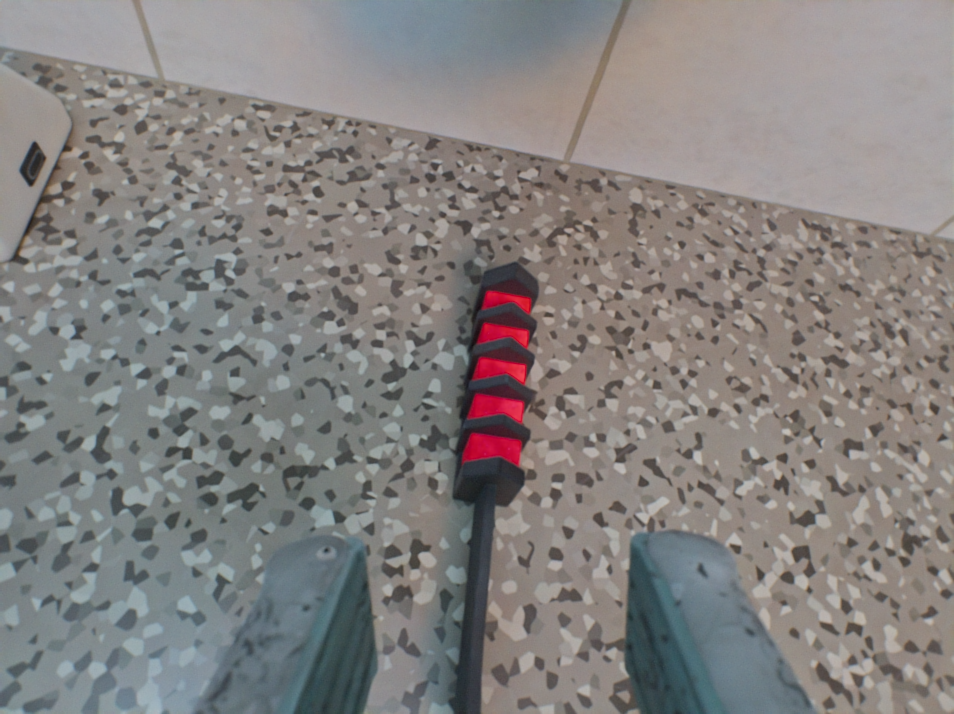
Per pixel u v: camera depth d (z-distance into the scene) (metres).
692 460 0.181
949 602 0.172
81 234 0.186
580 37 0.188
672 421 0.186
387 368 0.180
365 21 0.192
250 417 0.167
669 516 0.172
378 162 0.218
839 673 0.159
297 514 0.157
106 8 0.198
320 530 0.156
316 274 0.192
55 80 0.213
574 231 0.217
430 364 0.183
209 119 0.215
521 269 0.172
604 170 0.233
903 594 0.171
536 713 0.144
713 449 0.184
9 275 0.176
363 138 0.222
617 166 0.230
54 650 0.135
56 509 0.149
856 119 0.202
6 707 0.129
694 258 0.219
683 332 0.203
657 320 0.204
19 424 0.157
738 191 0.234
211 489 0.156
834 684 0.157
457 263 0.202
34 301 0.173
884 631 0.166
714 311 0.209
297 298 0.187
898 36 0.177
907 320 0.221
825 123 0.204
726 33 0.182
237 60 0.209
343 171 0.213
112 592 0.142
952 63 0.182
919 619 0.169
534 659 0.149
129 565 0.145
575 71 0.198
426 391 0.179
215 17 0.196
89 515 0.149
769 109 0.202
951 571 0.177
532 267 0.206
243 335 0.178
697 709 0.062
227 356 0.174
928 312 0.224
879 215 0.237
